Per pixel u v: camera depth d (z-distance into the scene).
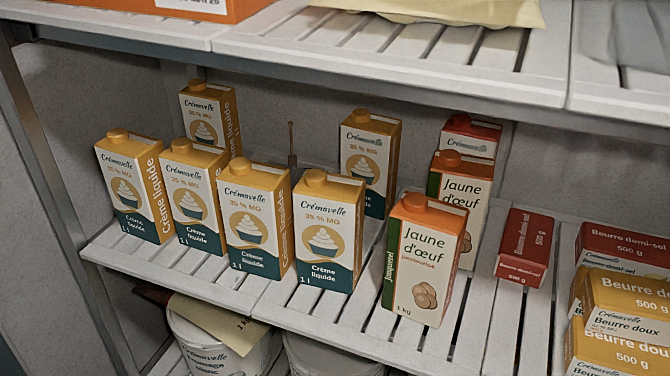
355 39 0.498
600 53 0.466
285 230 0.764
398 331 0.716
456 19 0.458
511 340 0.703
